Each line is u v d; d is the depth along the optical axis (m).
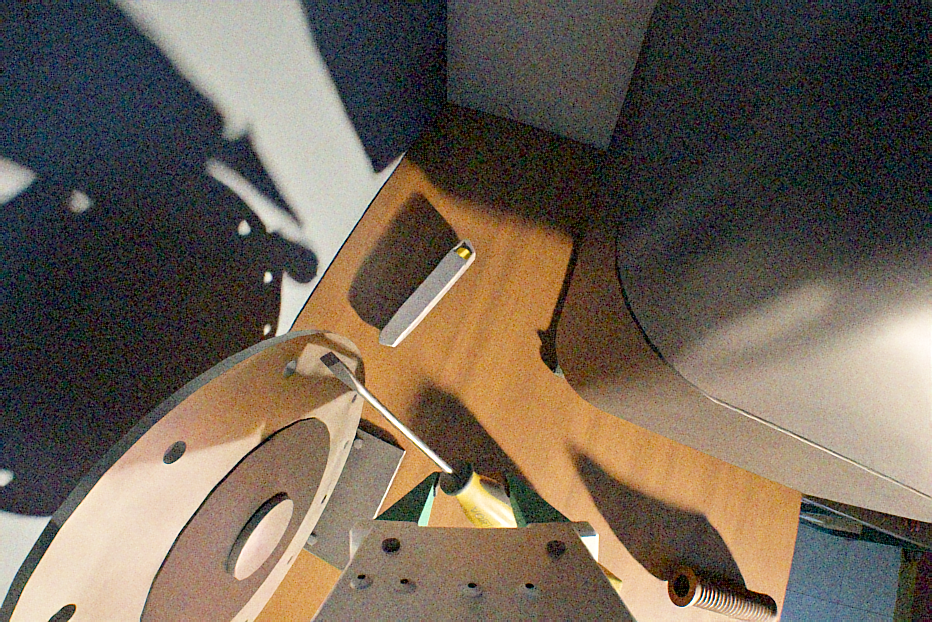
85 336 0.158
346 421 0.248
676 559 0.280
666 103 0.127
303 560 0.287
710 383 0.104
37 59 0.088
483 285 0.395
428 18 0.364
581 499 0.307
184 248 0.207
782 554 0.271
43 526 0.150
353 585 0.072
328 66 0.258
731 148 0.073
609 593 0.065
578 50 0.377
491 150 0.481
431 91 0.469
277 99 0.227
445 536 0.100
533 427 0.335
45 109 0.100
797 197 0.059
